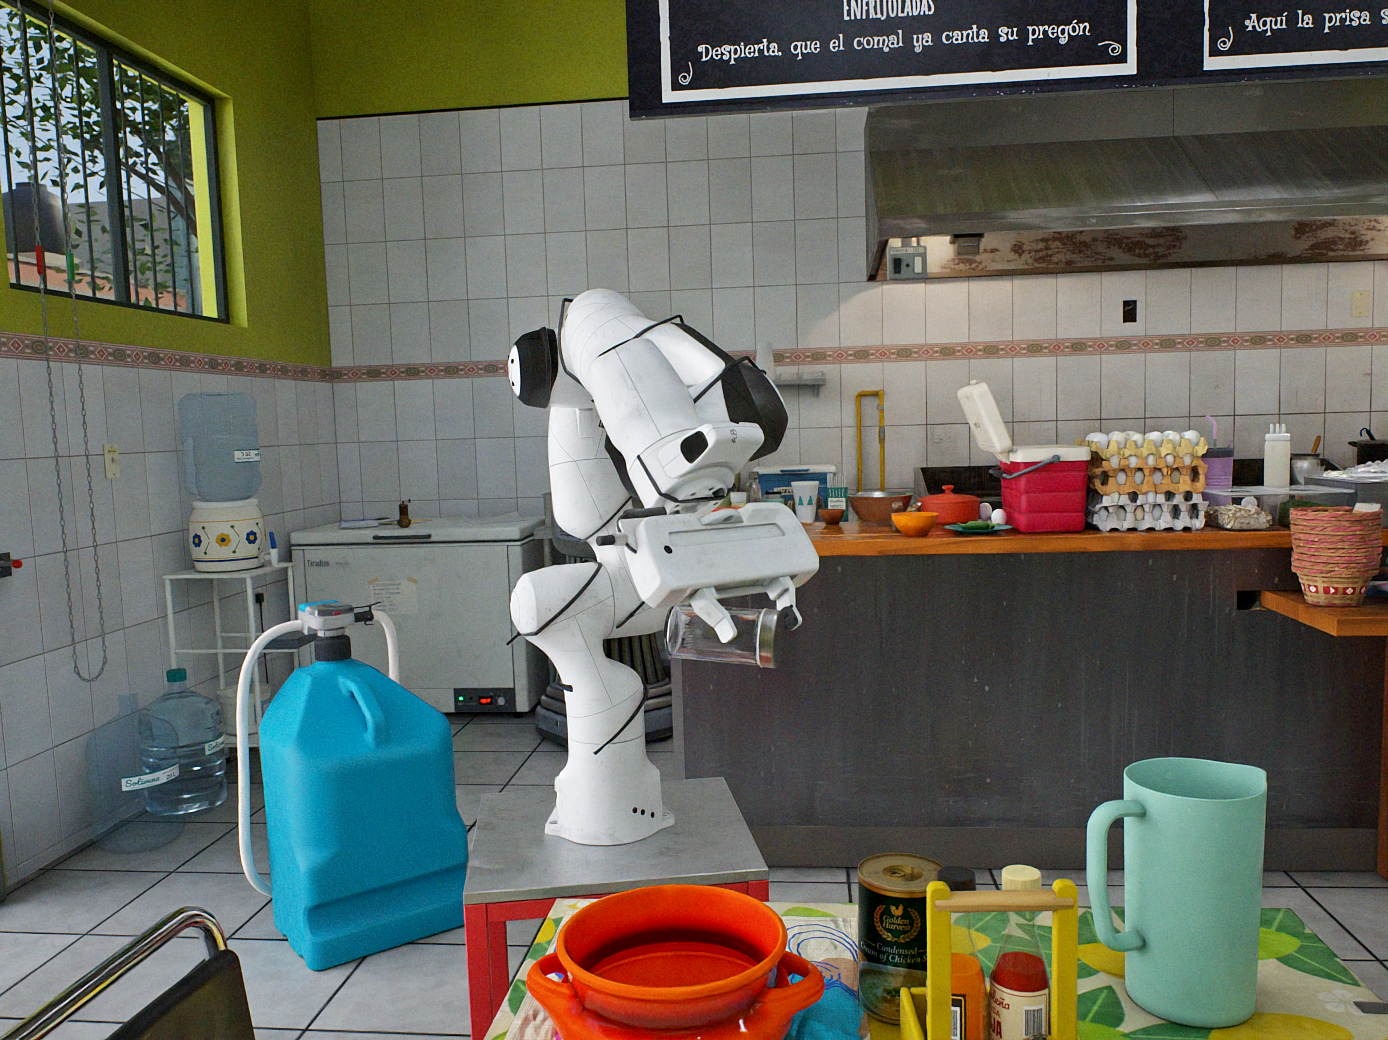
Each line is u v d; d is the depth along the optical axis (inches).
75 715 135.64
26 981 101.28
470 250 206.80
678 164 201.05
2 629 123.51
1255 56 129.10
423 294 208.64
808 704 120.29
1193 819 35.55
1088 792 118.02
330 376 211.59
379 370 211.14
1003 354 198.49
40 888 122.59
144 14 152.95
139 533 149.65
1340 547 101.96
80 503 137.46
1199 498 115.46
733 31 135.15
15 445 126.18
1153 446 115.98
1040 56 131.67
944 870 33.05
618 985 33.35
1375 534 101.95
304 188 202.15
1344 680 113.97
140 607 149.52
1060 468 115.89
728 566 37.21
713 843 58.73
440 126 204.93
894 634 118.49
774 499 184.31
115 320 145.46
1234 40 129.16
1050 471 116.13
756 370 43.26
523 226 205.26
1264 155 170.10
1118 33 130.46
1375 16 127.24
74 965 104.20
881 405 197.11
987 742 118.64
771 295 201.77
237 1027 40.72
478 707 187.95
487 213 205.72
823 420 203.18
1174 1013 36.61
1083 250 194.85
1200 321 194.27
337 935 102.34
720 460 38.04
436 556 186.02
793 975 40.74
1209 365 194.90
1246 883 35.80
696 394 42.92
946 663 118.19
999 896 30.89
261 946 107.18
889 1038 36.44
